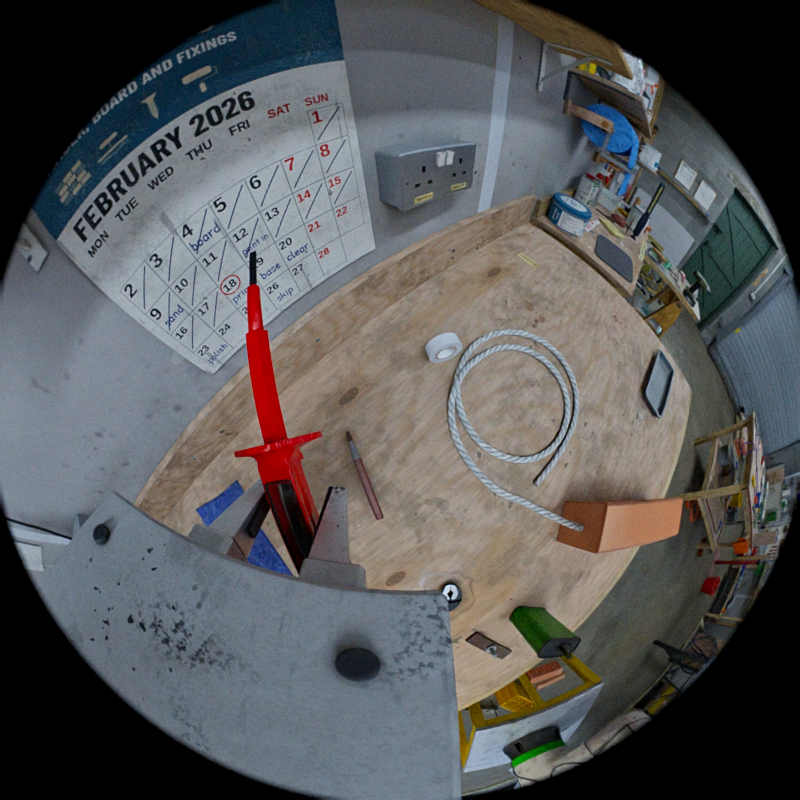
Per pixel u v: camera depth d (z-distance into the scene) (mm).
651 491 299
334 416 396
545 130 263
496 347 410
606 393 379
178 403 262
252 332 81
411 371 414
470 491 346
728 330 829
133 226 81
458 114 185
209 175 107
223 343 266
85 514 128
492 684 199
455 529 328
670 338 1395
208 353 256
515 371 405
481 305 453
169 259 138
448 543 322
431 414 389
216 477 367
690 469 973
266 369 82
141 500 254
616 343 414
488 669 219
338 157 179
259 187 155
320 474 366
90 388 118
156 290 146
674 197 713
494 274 481
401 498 349
